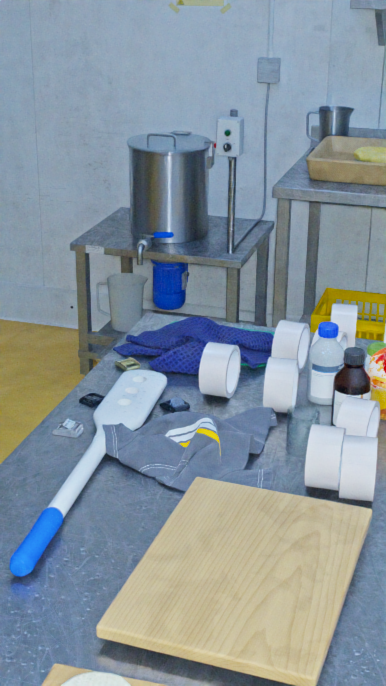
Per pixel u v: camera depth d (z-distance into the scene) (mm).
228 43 3754
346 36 3619
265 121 3780
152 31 3823
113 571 1298
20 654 1151
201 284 4160
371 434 1599
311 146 3736
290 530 1336
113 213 3957
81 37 3915
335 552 1290
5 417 3603
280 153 3853
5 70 4062
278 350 1829
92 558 1324
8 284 4425
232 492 1423
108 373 1863
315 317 3492
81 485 1459
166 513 1426
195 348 1864
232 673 1125
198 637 1135
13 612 1220
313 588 1220
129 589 1215
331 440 1446
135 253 3528
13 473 1525
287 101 3770
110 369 1880
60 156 4133
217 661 1112
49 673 1080
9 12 3964
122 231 3730
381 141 3504
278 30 3682
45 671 1125
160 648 1132
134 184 3572
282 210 3220
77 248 3590
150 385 1757
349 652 1159
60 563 1314
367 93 3672
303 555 1283
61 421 1684
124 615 1170
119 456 1551
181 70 3846
